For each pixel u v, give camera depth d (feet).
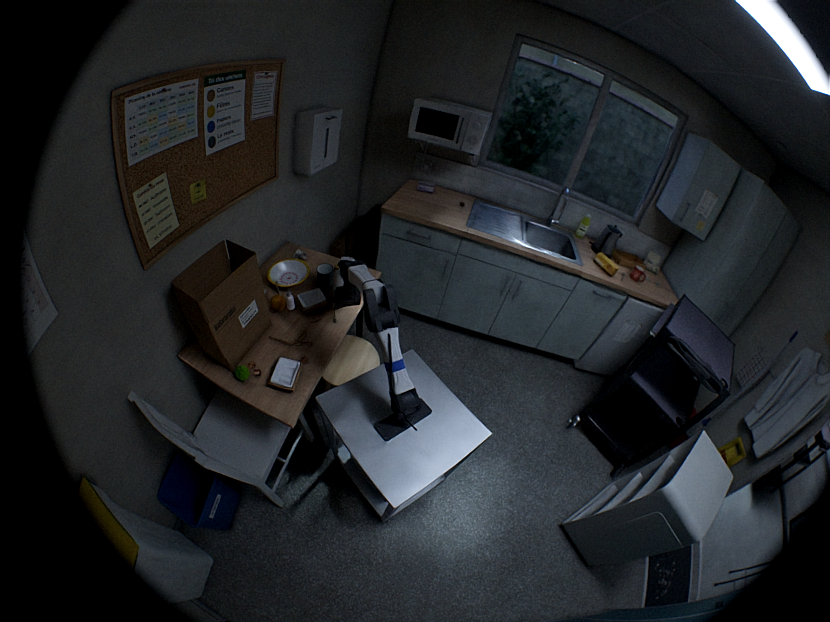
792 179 3.575
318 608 2.128
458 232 5.768
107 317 1.480
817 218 2.723
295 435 4.599
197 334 2.650
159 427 1.583
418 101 5.083
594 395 6.986
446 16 4.723
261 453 3.001
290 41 2.801
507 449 5.447
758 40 1.031
